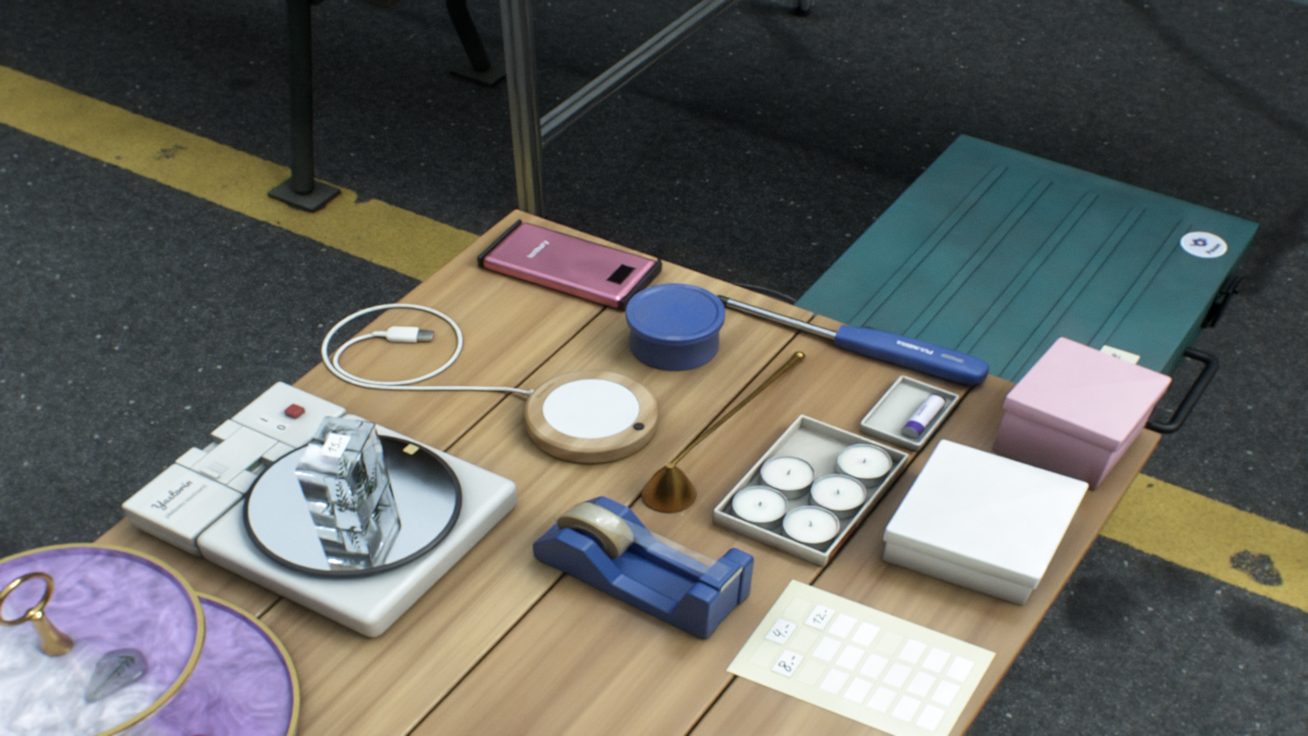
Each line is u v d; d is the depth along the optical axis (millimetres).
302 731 1011
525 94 2180
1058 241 1561
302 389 1242
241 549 1078
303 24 2245
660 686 1041
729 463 1189
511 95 2196
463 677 1047
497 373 1258
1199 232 1577
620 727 1017
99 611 935
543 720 1020
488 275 1346
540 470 1182
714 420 1224
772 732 1015
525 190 2366
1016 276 1524
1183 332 1467
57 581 952
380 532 1077
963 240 1563
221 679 1033
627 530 1077
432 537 1075
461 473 1132
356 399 1235
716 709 1028
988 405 1238
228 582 1100
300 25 2244
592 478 1177
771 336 1294
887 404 1232
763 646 1065
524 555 1121
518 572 1110
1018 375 1423
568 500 1160
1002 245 1558
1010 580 1067
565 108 2338
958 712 1027
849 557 1124
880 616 1085
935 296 1501
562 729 1015
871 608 1090
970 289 1509
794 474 1160
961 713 1027
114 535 1130
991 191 1623
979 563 1066
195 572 1106
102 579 953
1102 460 1138
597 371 1230
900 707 1030
